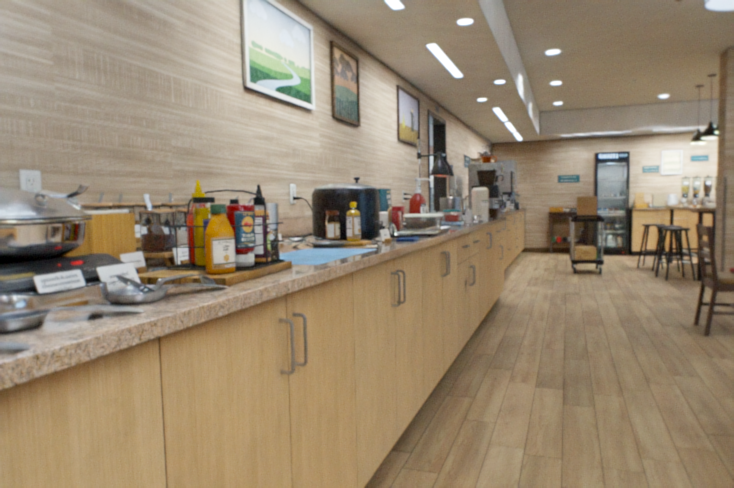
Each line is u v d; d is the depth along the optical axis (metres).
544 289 6.812
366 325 1.939
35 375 0.704
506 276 8.055
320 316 1.577
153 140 2.178
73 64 1.824
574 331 4.617
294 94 3.275
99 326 0.856
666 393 3.112
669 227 7.535
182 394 1.012
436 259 2.969
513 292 6.640
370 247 2.280
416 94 5.942
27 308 0.853
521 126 9.218
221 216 1.313
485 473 2.243
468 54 4.629
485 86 5.937
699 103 9.662
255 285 1.261
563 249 11.448
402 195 5.451
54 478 0.760
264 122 2.973
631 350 4.005
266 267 1.447
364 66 4.424
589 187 11.197
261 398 1.275
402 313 2.362
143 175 2.128
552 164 11.397
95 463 0.826
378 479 2.214
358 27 3.857
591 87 8.386
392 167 5.145
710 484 2.119
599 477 2.191
